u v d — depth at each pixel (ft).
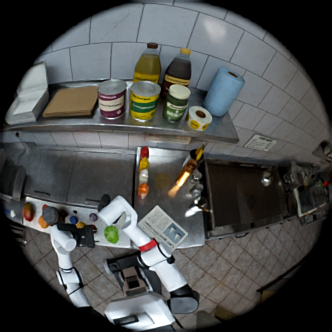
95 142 3.373
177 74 1.666
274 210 3.872
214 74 1.974
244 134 3.280
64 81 1.800
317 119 2.414
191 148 3.777
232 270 5.322
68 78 1.774
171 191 3.552
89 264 4.439
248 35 1.233
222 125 2.061
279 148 3.780
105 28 1.180
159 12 1.068
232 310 4.080
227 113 2.250
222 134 1.965
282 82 1.838
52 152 3.171
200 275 5.074
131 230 1.793
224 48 1.533
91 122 1.630
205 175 3.736
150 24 1.237
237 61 1.698
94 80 1.907
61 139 3.120
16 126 1.346
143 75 1.651
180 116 1.811
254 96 2.273
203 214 3.618
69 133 2.978
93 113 1.703
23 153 3.026
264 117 2.726
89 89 1.815
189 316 3.877
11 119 1.205
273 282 4.957
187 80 1.752
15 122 1.302
